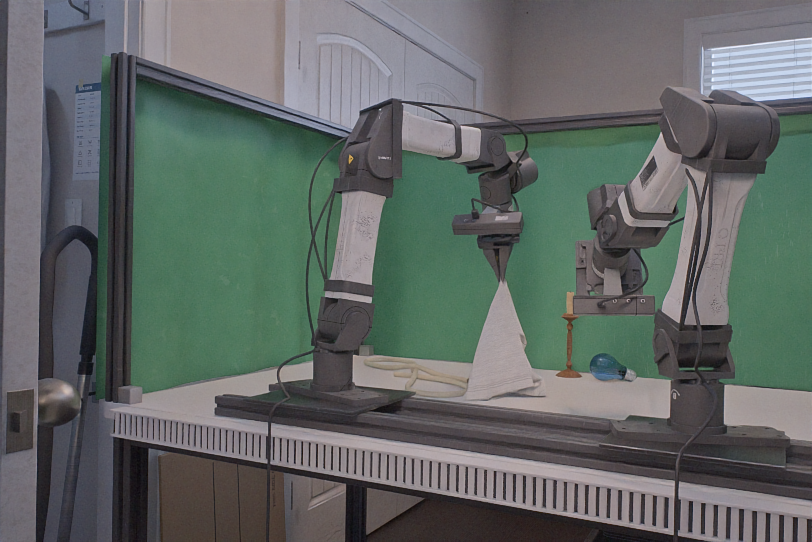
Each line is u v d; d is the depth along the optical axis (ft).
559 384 4.956
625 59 12.987
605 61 13.150
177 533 6.206
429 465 3.044
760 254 5.034
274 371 5.318
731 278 5.111
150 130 4.357
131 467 4.031
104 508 6.095
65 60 7.032
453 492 2.982
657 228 3.416
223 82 6.835
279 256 5.565
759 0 11.995
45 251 6.177
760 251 5.034
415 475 3.062
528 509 2.834
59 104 7.070
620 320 5.424
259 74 7.299
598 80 13.206
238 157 5.081
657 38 12.736
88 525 6.853
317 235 5.973
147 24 5.958
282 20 7.584
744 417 3.942
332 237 6.154
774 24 11.864
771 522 2.448
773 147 2.702
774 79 12.092
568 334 5.333
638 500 2.646
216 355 4.976
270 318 5.504
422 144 3.972
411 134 3.911
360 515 6.263
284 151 5.568
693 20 12.409
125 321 4.080
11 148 2.151
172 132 4.540
